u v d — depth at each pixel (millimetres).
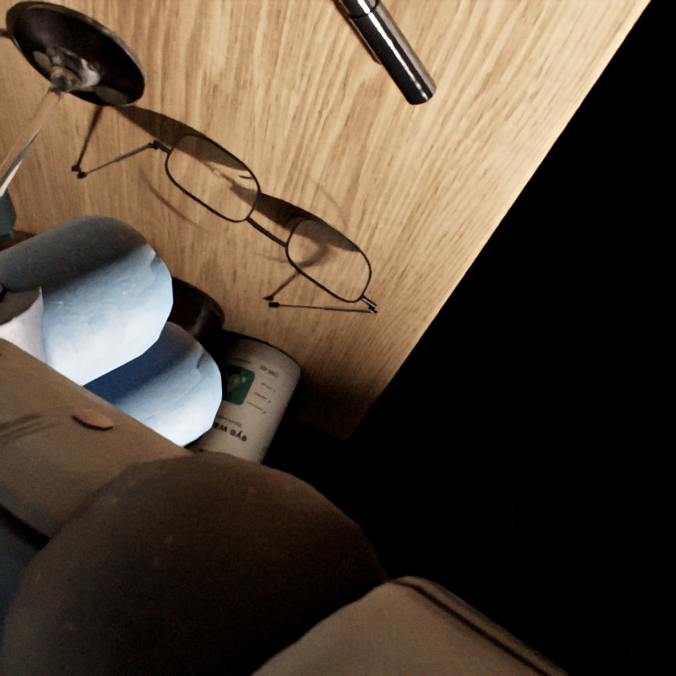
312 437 3616
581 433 2517
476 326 2485
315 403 766
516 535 2345
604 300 2124
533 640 3500
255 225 481
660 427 2571
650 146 1616
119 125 497
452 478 2293
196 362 112
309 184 478
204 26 395
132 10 403
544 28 322
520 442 2380
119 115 488
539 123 368
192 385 111
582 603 3578
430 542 2540
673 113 1519
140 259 99
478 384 2414
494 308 2363
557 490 2444
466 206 441
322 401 756
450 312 2474
